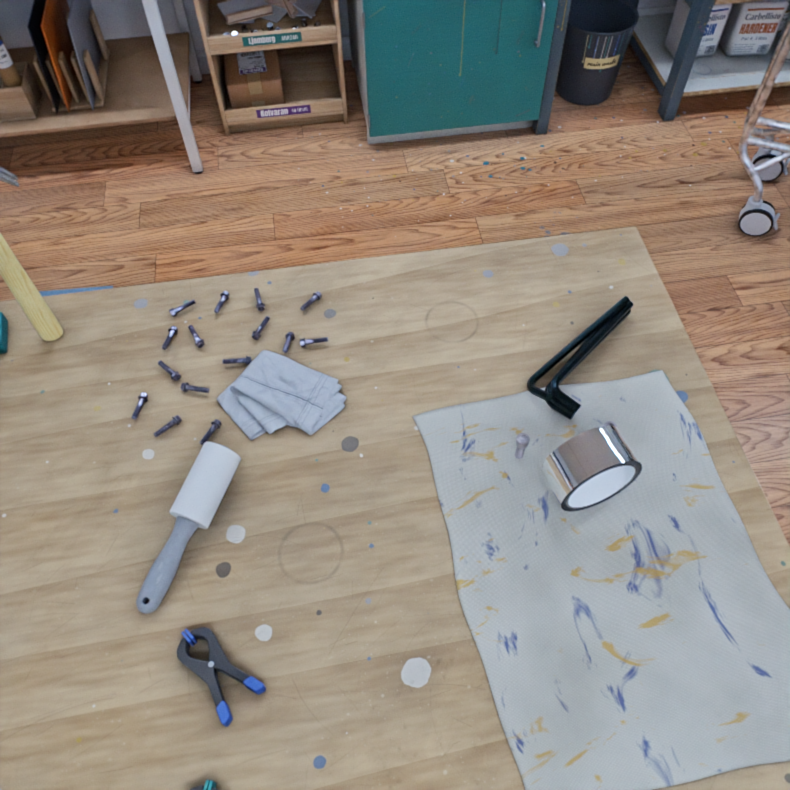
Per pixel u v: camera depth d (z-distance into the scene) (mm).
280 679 851
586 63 2705
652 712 826
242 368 1102
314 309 1166
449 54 2432
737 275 2357
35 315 1080
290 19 2606
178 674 855
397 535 949
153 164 2691
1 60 2324
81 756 807
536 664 857
